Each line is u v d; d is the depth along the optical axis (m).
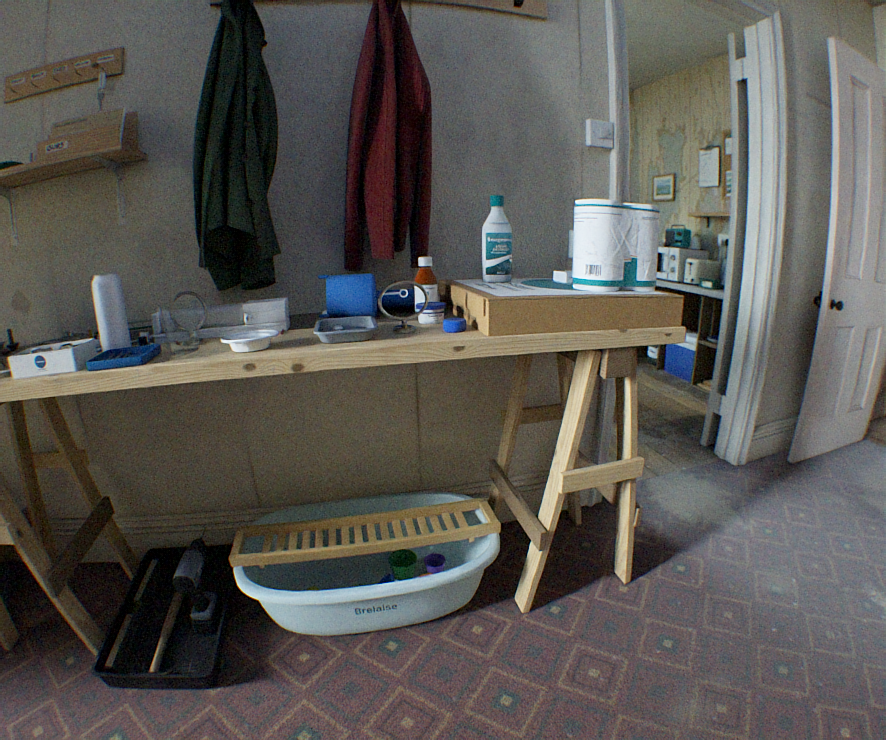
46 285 0.932
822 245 1.630
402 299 1.070
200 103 0.809
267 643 0.995
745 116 1.552
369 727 0.789
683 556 1.296
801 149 1.445
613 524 1.501
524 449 1.491
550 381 1.437
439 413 1.368
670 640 0.980
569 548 1.391
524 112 1.150
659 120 3.354
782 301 1.643
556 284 1.062
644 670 0.902
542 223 1.268
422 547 1.382
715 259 3.050
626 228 0.897
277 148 1.010
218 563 1.271
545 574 1.277
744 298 1.709
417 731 0.785
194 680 0.803
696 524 1.453
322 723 0.788
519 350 0.843
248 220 0.905
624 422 1.037
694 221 3.205
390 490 1.406
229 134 0.859
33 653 0.778
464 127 1.125
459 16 1.015
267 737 0.735
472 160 1.160
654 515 1.533
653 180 3.579
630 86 3.491
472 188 1.186
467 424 1.405
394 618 1.034
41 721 0.609
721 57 2.505
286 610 0.961
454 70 1.066
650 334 0.914
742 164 1.614
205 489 1.240
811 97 1.383
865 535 1.221
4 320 0.912
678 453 1.993
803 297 1.680
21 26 0.671
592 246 0.903
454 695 0.878
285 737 0.742
